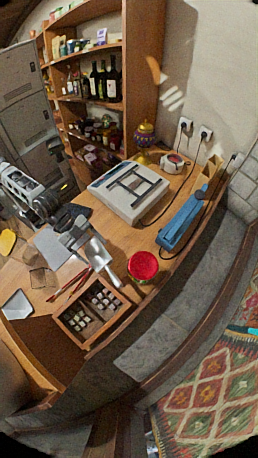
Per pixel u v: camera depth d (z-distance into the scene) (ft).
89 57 2.096
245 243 2.132
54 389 0.423
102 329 1.290
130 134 2.597
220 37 0.559
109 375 1.266
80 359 1.026
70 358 0.933
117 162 4.897
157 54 1.362
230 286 1.792
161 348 1.512
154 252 1.976
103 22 0.969
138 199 1.987
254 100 1.124
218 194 2.367
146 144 2.317
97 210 2.289
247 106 1.296
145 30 0.819
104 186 2.181
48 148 1.959
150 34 0.918
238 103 1.376
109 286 1.538
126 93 1.765
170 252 1.974
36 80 1.193
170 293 1.928
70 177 3.099
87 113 4.108
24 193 1.182
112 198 2.072
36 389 0.378
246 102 1.257
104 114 3.640
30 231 5.171
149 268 1.354
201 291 1.917
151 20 0.637
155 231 2.127
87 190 2.486
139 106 2.184
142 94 1.991
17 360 0.497
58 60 1.654
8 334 0.603
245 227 2.449
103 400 0.968
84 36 1.451
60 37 1.247
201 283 1.979
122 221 2.200
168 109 2.412
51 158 2.572
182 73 1.576
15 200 1.846
